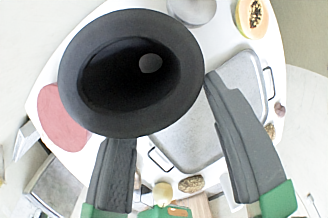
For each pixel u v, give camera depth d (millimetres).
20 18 54
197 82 60
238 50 225
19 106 249
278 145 740
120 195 61
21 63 133
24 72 166
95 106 64
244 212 1182
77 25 211
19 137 311
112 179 61
